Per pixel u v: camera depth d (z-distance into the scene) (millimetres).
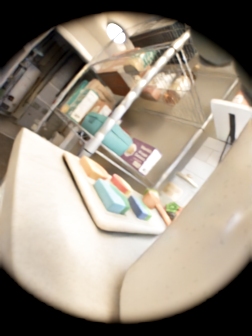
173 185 525
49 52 3359
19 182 113
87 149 387
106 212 159
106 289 79
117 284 89
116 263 109
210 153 623
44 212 105
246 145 67
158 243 82
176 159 672
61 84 3482
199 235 57
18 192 102
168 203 463
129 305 58
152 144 874
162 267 62
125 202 195
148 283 61
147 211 246
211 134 668
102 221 136
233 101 477
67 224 112
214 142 633
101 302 68
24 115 3271
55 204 124
